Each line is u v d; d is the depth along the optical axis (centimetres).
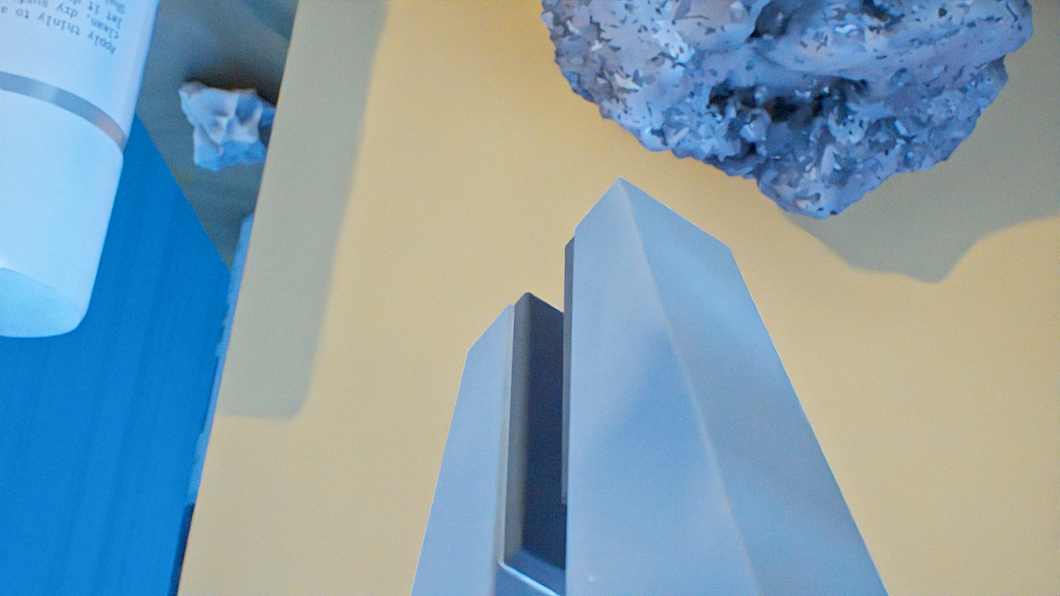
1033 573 61.9
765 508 12.2
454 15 70.0
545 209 67.3
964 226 65.6
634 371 14.1
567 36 56.9
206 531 65.0
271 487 65.3
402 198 68.0
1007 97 66.9
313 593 64.0
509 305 17.1
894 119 60.3
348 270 67.4
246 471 65.5
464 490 15.8
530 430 15.6
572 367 15.2
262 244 68.0
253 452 65.7
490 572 14.5
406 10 70.2
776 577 11.4
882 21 56.1
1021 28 58.8
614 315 15.0
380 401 65.8
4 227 56.6
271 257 67.8
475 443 16.1
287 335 66.9
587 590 12.9
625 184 16.4
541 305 17.0
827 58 56.1
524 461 15.3
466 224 67.5
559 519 15.0
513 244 67.1
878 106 59.2
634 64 55.7
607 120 68.1
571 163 67.8
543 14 57.1
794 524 12.3
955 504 62.8
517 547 14.5
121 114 60.1
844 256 65.7
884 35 56.2
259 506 65.1
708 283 15.5
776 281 65.7
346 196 68.2
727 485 12.1
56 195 57.6
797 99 60.3
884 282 65.3
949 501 62.8
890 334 64.7
